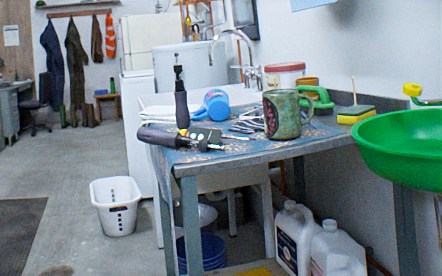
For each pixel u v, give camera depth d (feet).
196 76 6.542
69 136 15.138
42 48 19.059
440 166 1.341
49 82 16.885
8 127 13.788
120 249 5.693
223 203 6.154
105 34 19.030
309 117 2.581
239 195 6.228
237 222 6.114
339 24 3.694
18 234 6.329
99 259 5.394
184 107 3.293
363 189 3.290
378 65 3.078
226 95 3.664
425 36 2.492
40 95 15.798
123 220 6.179
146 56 11.322
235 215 6.133
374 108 2.650
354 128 1.965
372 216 3.128
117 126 16.563
